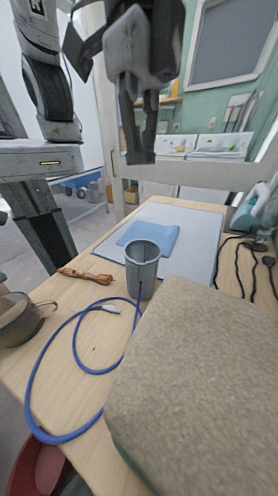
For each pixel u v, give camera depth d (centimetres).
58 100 44.9
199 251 50.4
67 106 46.8
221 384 14.4
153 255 34.9
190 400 13.6
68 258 98.2
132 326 32.2
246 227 56.9
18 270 169.5
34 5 34.5
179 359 15.8
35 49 39.8
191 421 12.9
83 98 175.5
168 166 98.6
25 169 44.4
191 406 13.4
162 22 14.9
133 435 13.3
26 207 70.4
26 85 44.9
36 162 45.0
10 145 41.2
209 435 12.5
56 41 38.6
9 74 124.6
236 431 12.6
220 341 17.0
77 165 51.7
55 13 36.1
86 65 20.3
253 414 13.2
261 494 11.3
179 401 13.6
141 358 15.8
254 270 43.7
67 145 47.5
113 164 115.9
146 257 36.8
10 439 82.5
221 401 13.6
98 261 47.9
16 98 130.1
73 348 28.7
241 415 13.1
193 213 72.6
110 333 31.2
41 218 75.9
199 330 17.8
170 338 17.3
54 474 74.7
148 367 15.3
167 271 43.5
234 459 11.9
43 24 36.4
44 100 43.5
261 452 12.1
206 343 16.9
